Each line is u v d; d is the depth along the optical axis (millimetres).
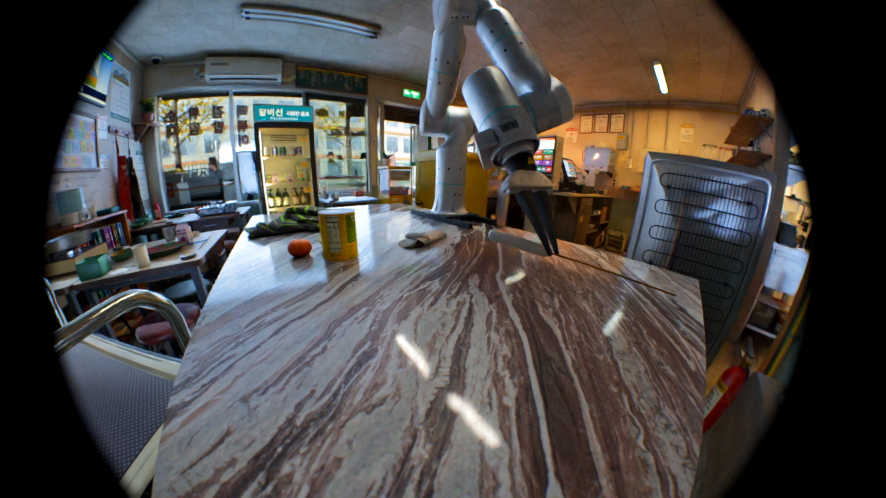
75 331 101
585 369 196
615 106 2924
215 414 133
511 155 375
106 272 501
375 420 153
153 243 872
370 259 477
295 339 232
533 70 414
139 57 1084
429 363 211
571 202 2338
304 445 127
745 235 483
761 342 966
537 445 132
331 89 2554
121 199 1192
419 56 2313
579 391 172
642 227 778
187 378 156
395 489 108
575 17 1308
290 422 142
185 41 1215
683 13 780
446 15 459
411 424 151
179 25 986
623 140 2903
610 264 475
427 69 2660
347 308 297
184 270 685
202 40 1307
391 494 105
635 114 2714
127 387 224
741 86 1135
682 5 718
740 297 515
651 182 718
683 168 617
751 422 85
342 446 131
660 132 2493
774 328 838
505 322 275
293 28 1550
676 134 2315
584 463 114
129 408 194
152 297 210
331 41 1879
